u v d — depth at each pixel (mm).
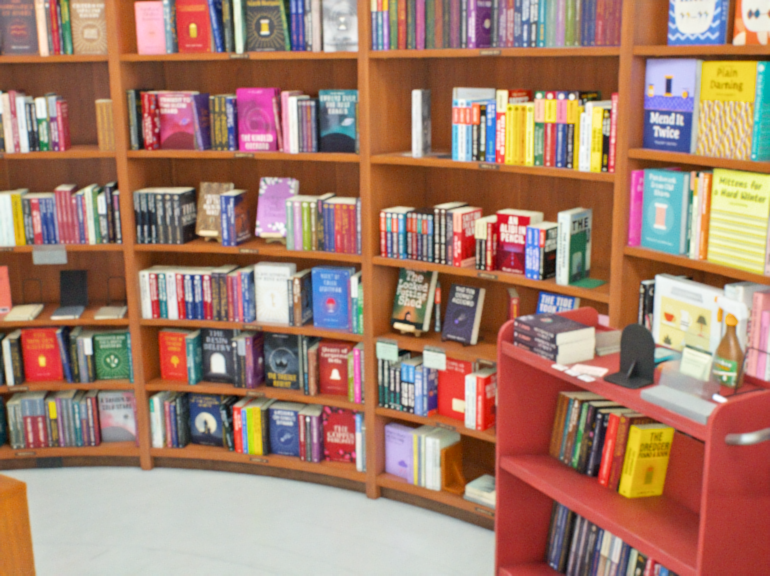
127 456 4211
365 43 3452
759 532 2274
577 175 3035
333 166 3975
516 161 3214
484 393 3501
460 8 3243
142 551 3504
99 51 3822
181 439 4150
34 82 4091
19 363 4086
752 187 2547
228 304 3950
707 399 2353
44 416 4153
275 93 3731
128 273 3976
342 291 3801
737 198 2597
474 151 3316
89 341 4078
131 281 3983
